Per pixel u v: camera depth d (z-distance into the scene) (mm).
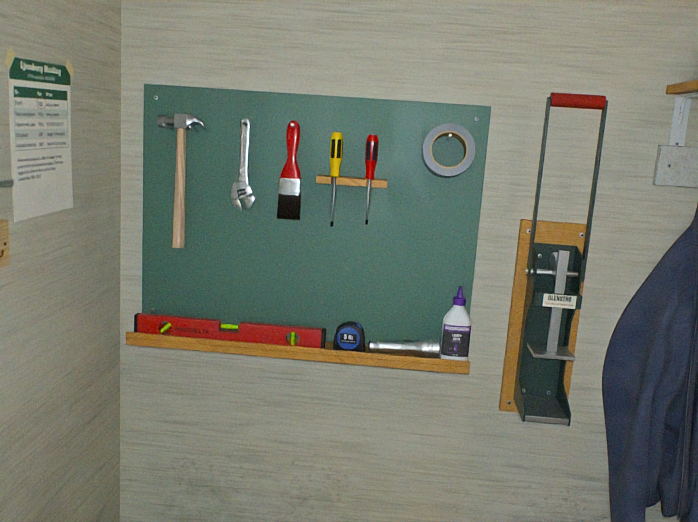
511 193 1573
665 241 1568
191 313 1666
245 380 1706
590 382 1643
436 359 1540
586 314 1613
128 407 1742
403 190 1573
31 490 1323
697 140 1522
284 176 1543
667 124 1520
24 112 1190
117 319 1681
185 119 1549
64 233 1374
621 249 1578
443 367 1542
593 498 1697
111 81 1538
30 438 1303
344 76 1551
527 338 1610
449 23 1513
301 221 1604
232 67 1565
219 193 1606
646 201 1554
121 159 1624
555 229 1562
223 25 1549
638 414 1520
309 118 1558
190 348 1577
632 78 1507
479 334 1640
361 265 1613
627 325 1601
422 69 1536
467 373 1540
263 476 1751
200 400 1724
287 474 1745
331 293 1631
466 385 1666
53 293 1348
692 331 1491
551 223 1560
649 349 1543
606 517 1704
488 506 1721
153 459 1764
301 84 1561
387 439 1708
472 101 1541
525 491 1707
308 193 1591
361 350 1579
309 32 1539
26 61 1184
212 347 1573
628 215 1563
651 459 1555
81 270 1463
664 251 1572
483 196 1579
